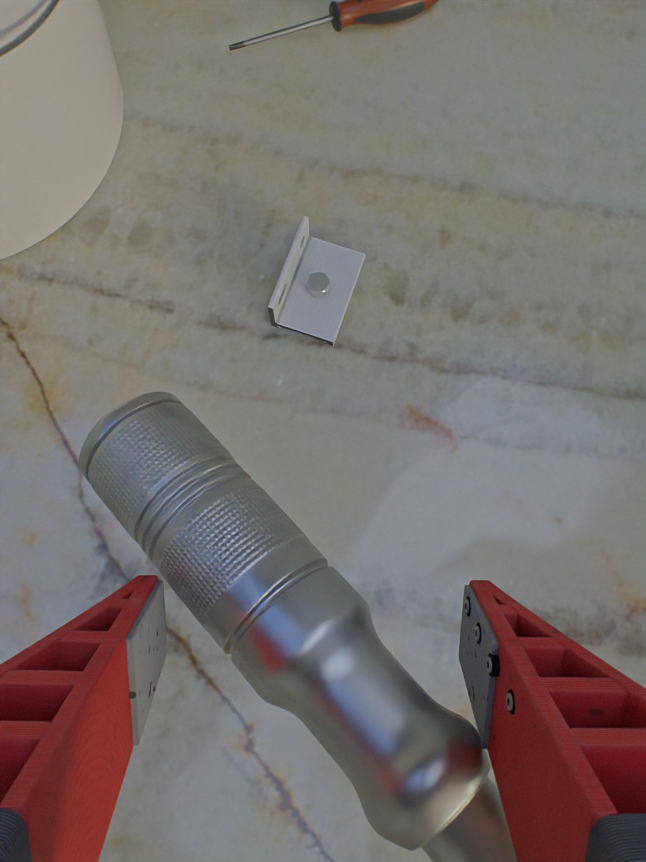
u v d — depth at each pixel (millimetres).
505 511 405
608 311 433
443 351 426
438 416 417
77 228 442
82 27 360
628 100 466
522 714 101
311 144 456
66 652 111
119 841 365
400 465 410
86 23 364
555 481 409
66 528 401
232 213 445
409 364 424
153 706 380
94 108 401
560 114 463
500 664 114
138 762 374
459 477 409
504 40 475
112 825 367
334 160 454
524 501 406
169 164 452
